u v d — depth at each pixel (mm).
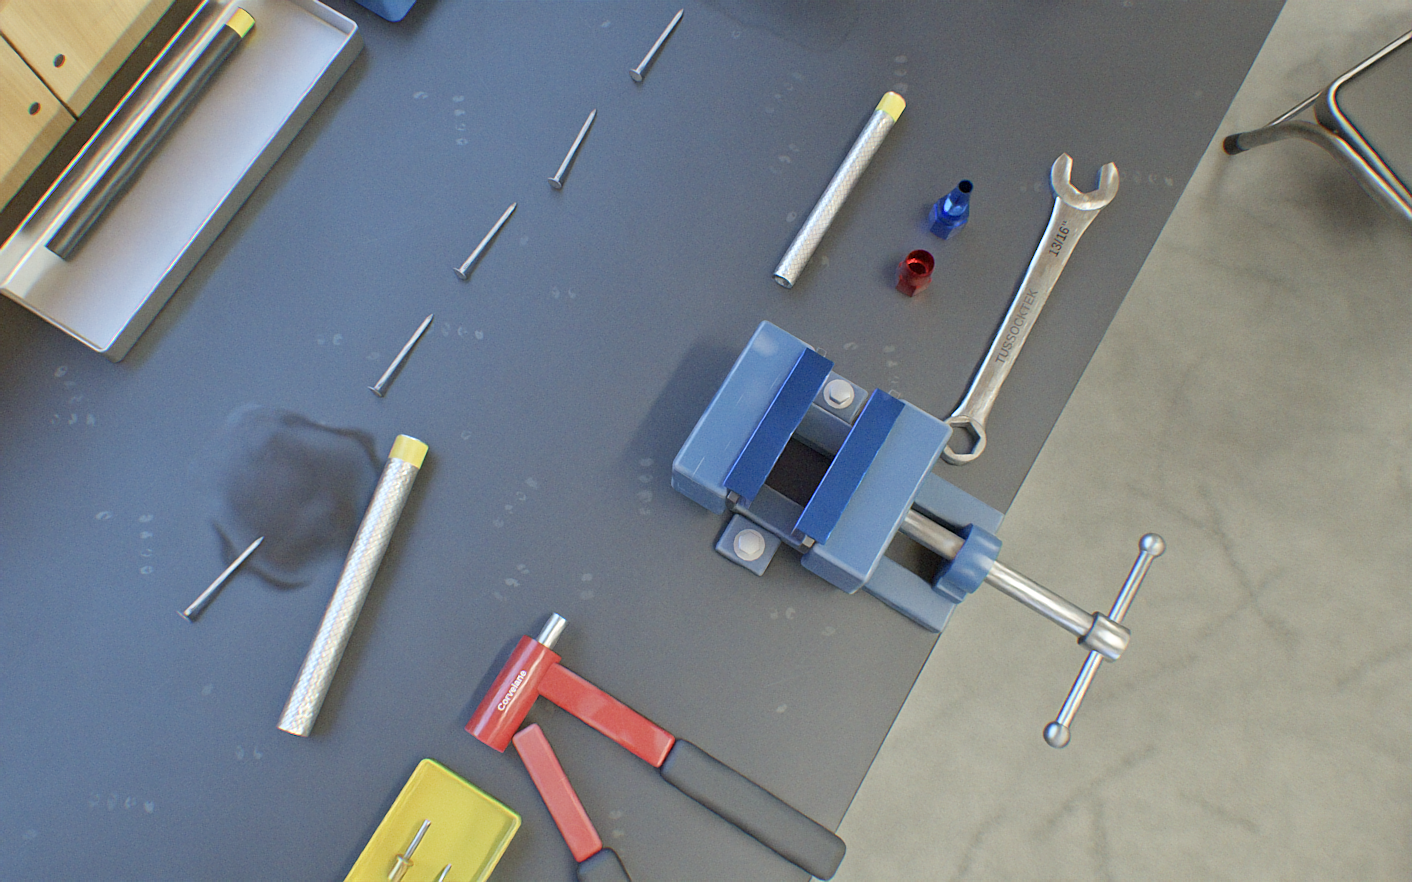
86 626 779
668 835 761
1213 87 911
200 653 777
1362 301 1874
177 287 835
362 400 823
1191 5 928
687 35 904
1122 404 1816
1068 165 882
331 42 888
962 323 856
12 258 827
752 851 761
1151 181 889
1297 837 1669
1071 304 863
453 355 834
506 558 800
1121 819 1665
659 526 810
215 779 759
